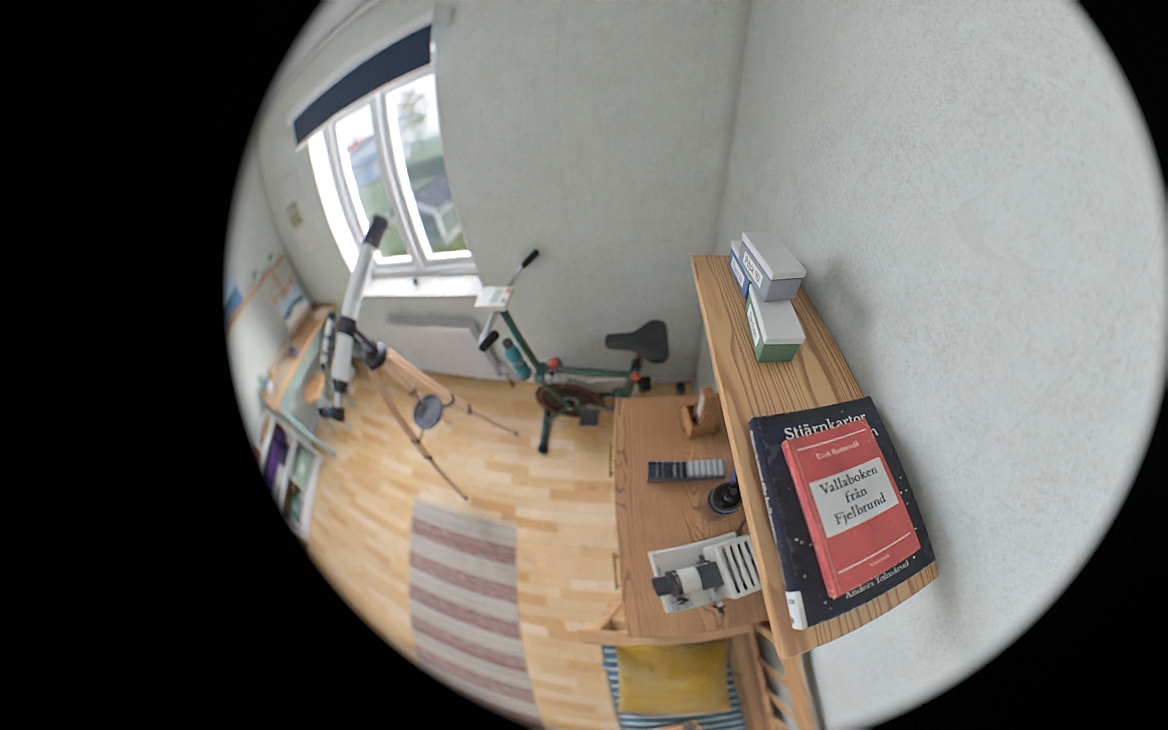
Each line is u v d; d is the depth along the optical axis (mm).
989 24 88
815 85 428
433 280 1226
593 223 1128
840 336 424
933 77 190
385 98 592
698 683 259
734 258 537
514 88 716
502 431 1411
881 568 139
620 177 1025
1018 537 68
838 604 125
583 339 1556
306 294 801
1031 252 128
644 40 710
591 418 1250
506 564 771
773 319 381
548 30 611
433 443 1169
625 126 903
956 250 214
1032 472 90
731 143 991
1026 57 71
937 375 234
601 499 1231
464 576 600
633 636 332
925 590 132
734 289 516
